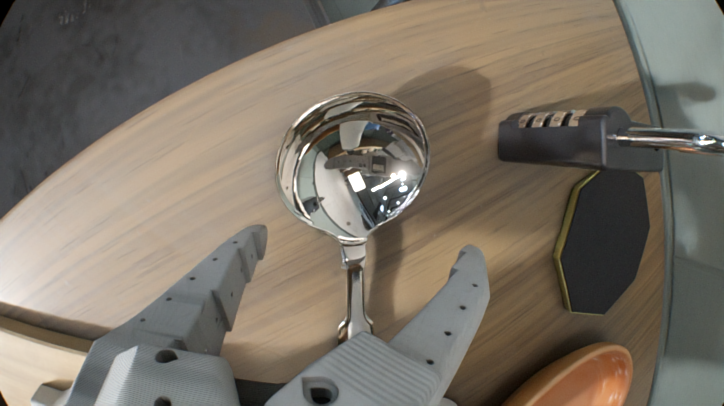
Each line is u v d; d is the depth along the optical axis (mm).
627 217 187
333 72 135
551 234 178
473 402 183
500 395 189
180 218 127
